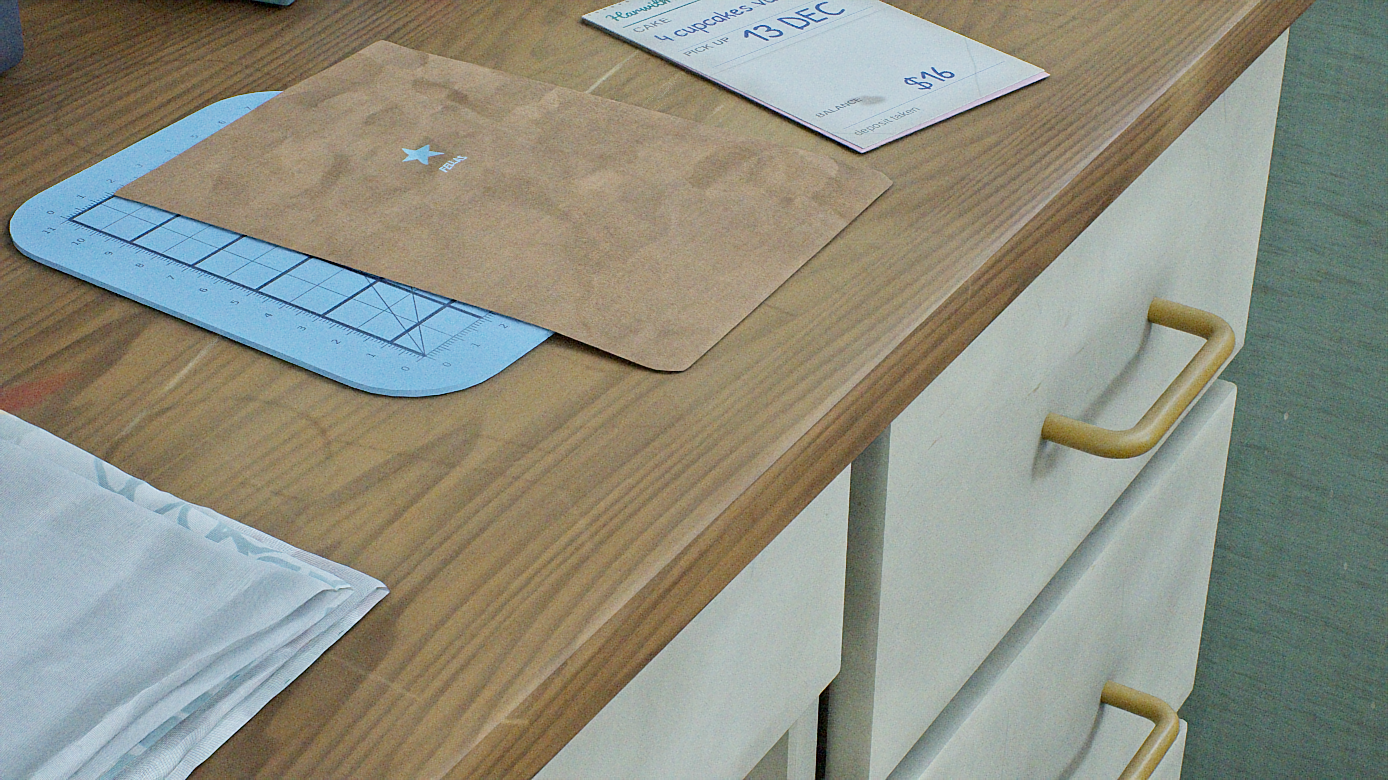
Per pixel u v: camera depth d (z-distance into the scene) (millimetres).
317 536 636
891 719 839
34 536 611
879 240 769
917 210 786
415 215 772
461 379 694
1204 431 1077
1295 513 1376
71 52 879
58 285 741
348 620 603
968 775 929
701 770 713
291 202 778
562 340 717
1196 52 888
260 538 622
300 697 582
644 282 739
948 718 910
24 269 749
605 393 694
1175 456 1056
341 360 702
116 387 694
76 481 622
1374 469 1337
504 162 802
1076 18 911
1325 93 1253
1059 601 970
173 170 796
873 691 819
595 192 785
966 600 870
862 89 854
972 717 914
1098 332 911
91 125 831
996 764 956
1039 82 865
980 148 822
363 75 860
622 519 643
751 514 662
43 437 643
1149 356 975
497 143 814
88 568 600
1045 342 864
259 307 726
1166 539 1074
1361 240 1279
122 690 556
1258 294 1326
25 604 588
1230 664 1446
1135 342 954
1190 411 1085
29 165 806
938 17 911
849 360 710
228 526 619
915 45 885
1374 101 1241
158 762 549
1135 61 881
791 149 816
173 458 665
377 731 572
